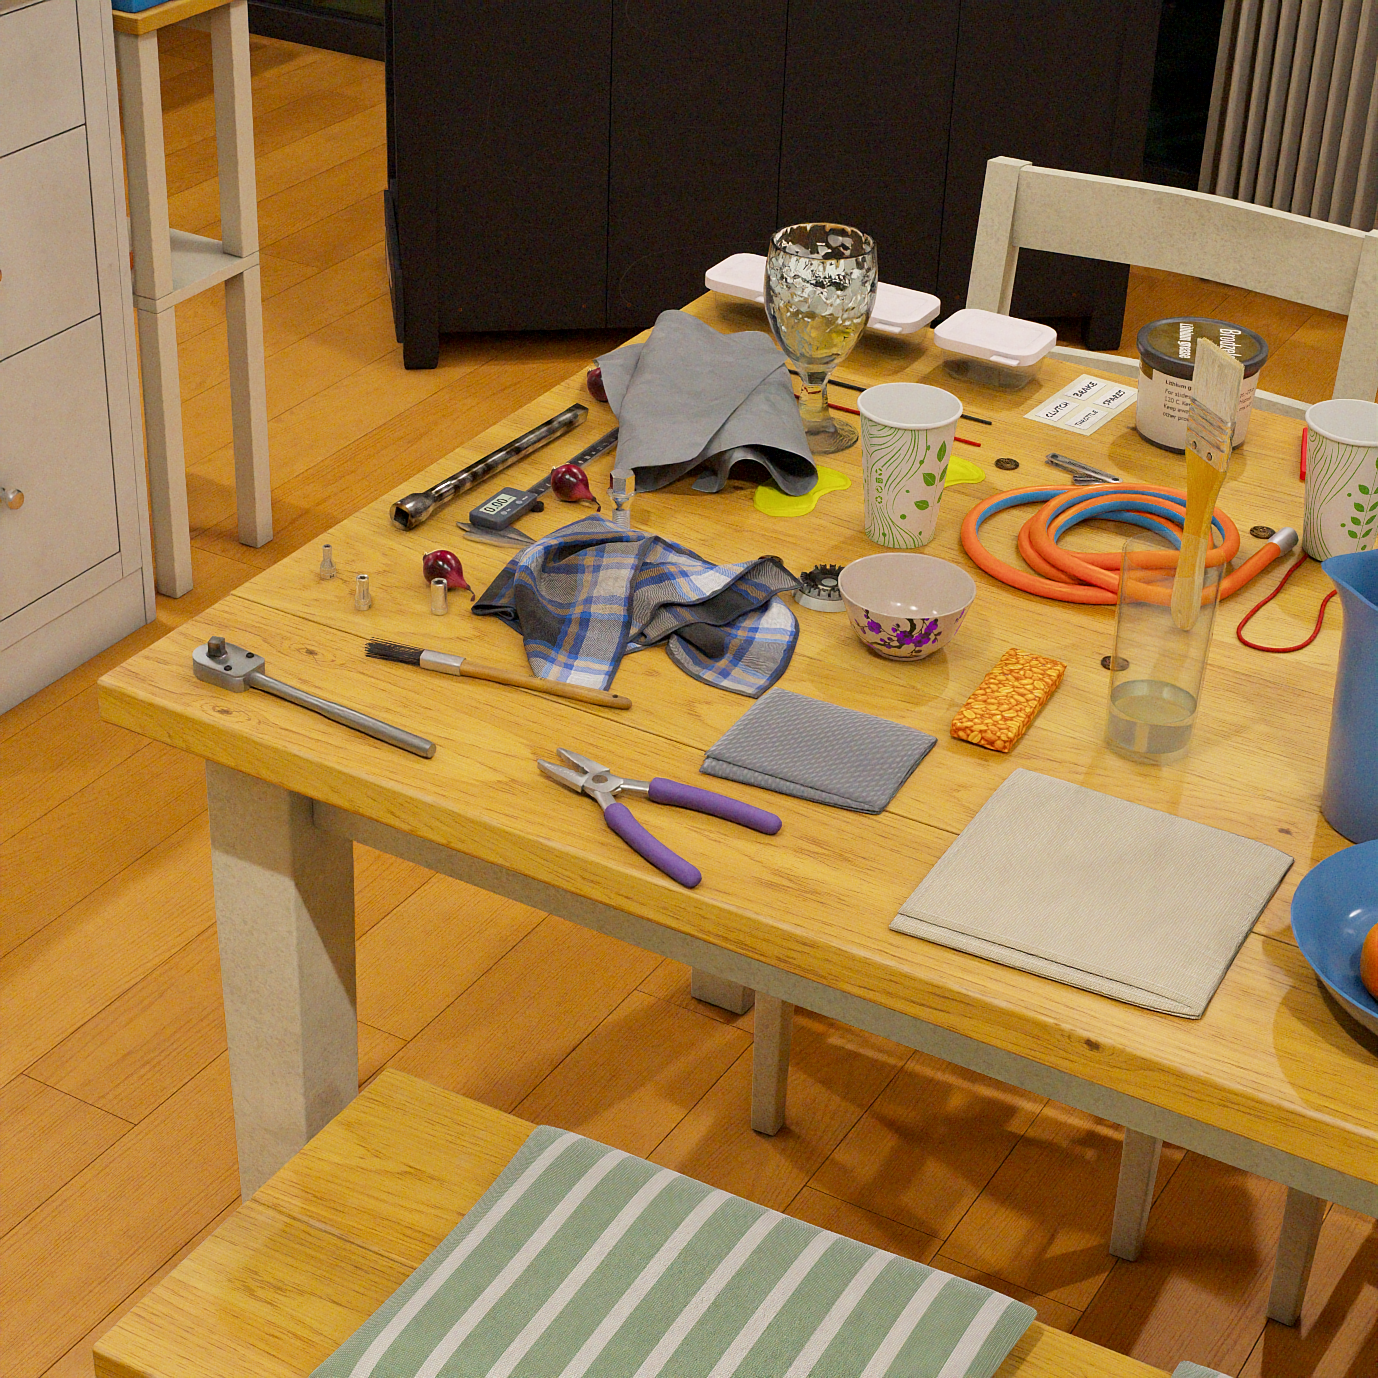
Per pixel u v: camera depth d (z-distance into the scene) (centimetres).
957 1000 156.1
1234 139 447.4
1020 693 182.5
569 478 207.2
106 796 307.0
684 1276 170.0
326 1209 181.4
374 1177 184.4
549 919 289.0
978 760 177.6
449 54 389.7
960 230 415.7
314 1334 171.1
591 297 412.5
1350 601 164.2
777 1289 169.3
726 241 411.0
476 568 198.8
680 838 168.3
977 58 401.7
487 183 400.6
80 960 279.6
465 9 386.6
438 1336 165.1
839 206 410.7
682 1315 166.8
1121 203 245.4
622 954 283.9
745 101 399.9
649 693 183.8
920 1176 254.4
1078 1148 258.7
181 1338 170.3
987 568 200.0
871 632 186.3
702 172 404.7
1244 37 436.4
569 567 193.7
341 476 381.3
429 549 201.2
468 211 402.4
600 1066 267.3
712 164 404.3
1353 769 167.9
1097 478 214.7
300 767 176.2
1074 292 424.0
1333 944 157.5
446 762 175.2
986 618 194.7
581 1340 164.8
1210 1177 255.6
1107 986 155.6
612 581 191.9
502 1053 268.6
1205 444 186.6
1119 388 231.3
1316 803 174.3
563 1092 263.6
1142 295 451.8
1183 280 458.6
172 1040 268.6
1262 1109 148.3
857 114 403.5
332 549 200.7
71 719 321.4
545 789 172.7
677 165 403.5
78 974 277.5
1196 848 168.4
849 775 174.5
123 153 497.0
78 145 304.6
